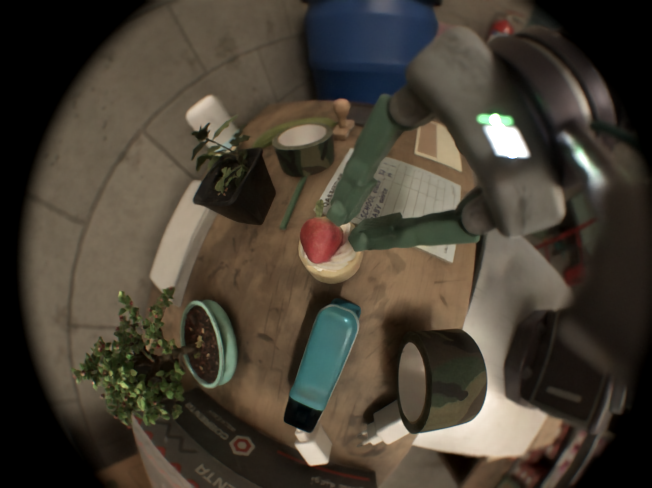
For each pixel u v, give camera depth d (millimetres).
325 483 93
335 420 155
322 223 148
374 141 72
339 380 170
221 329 159
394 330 180
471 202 62
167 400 104
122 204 128
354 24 146
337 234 153
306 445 116
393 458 128
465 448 154
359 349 178
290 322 192
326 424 154
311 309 195
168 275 205
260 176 183
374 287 195
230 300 206
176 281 201
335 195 115
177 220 235
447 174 231
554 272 220
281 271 210
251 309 200
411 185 221
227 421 140
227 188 166
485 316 229
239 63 189
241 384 173
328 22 148
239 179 162
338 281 183
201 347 146
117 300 143
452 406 72
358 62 253
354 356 176
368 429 134
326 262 154
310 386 110
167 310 211
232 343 165
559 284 209
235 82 222
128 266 168
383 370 169
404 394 138
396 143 256
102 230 98
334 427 152
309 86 472
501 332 215
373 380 167
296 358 180
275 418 158
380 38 176
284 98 406
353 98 381
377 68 262
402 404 126
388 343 177
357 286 197
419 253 201
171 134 169
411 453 680
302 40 269
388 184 224
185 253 212
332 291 198
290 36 224
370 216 212
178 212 242
